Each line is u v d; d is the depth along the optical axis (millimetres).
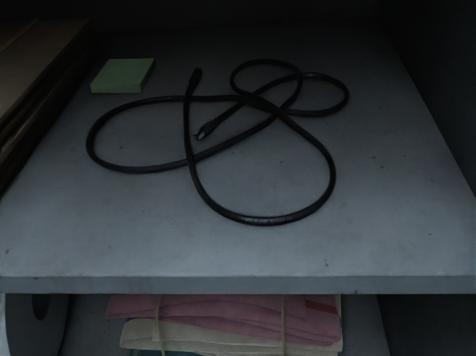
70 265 371
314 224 387
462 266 341
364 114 516
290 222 389
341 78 586
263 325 556
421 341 550
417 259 350
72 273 365
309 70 611
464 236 364
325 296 573
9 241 398
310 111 515
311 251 364
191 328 577
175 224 400
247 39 709
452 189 408
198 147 489
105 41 747
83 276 363
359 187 419
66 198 439
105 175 463
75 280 366
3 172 457
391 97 540
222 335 570
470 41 405
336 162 451
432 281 341
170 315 565
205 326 566
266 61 627
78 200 435
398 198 404
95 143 510
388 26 685
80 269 367
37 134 518
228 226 393
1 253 388
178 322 574
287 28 731
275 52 663
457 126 436
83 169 474
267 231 385
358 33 695
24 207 433
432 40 500
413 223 379
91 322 789
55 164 484
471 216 380
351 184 424
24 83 501
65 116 563
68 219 415
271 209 405
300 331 545
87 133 528
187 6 750
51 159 492
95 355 739
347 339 728
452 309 453
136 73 614
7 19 781
